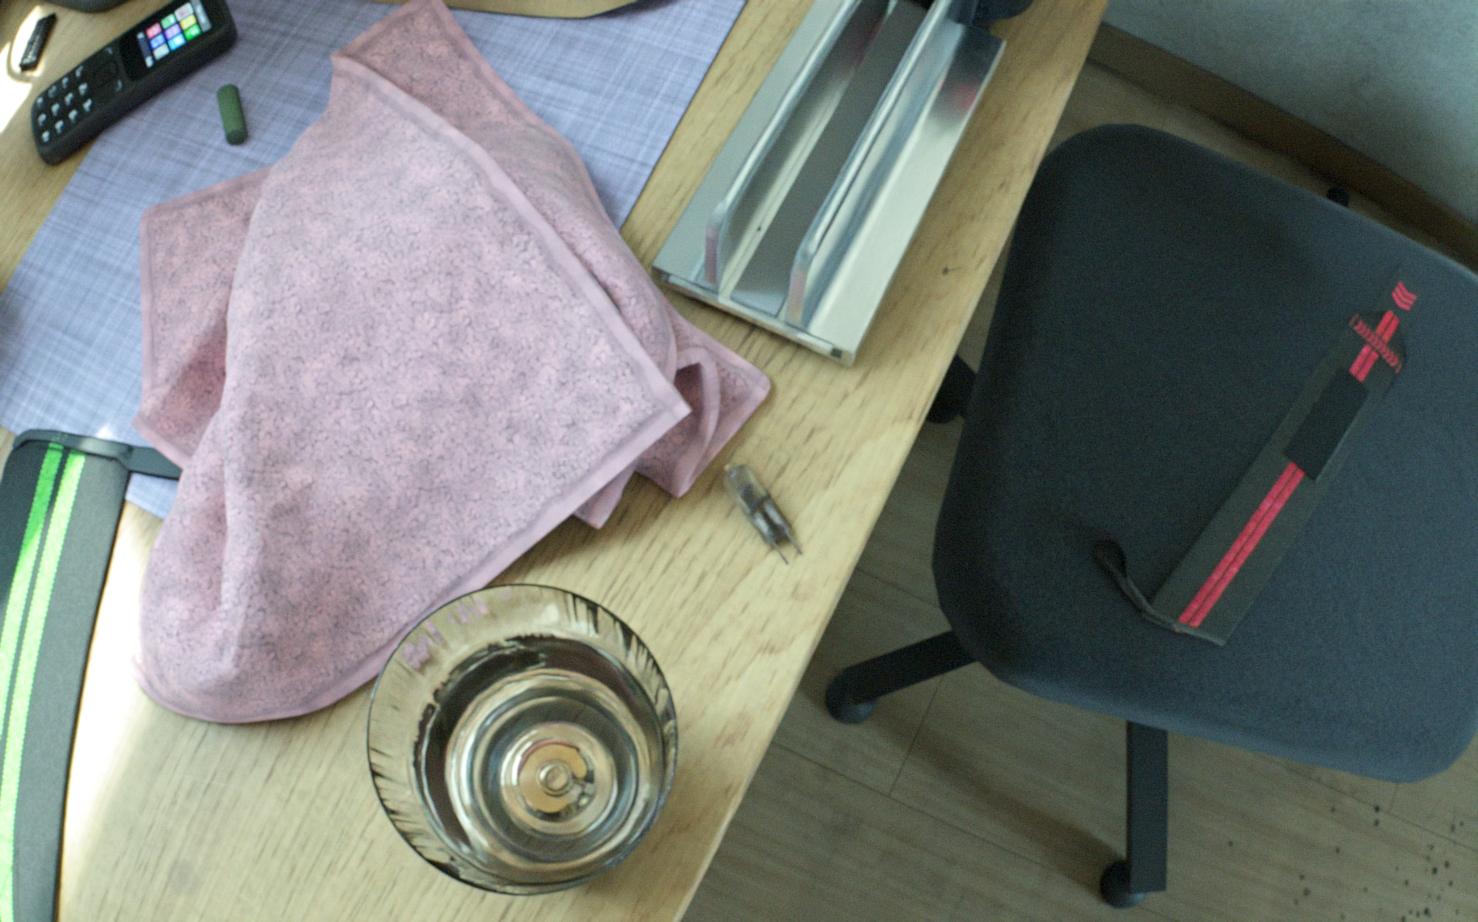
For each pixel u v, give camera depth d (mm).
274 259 422
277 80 520
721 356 472
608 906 397
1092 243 824
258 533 393
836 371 476
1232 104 1431
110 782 399
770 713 425
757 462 461
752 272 476
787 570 445
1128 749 1082
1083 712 1174
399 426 419
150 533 438
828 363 477
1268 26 1307
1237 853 1122
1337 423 778
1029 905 1100
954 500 767
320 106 515
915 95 497
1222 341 801
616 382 424
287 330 413
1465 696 710
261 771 407
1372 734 704
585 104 518
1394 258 838
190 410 442
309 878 393
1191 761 1158
